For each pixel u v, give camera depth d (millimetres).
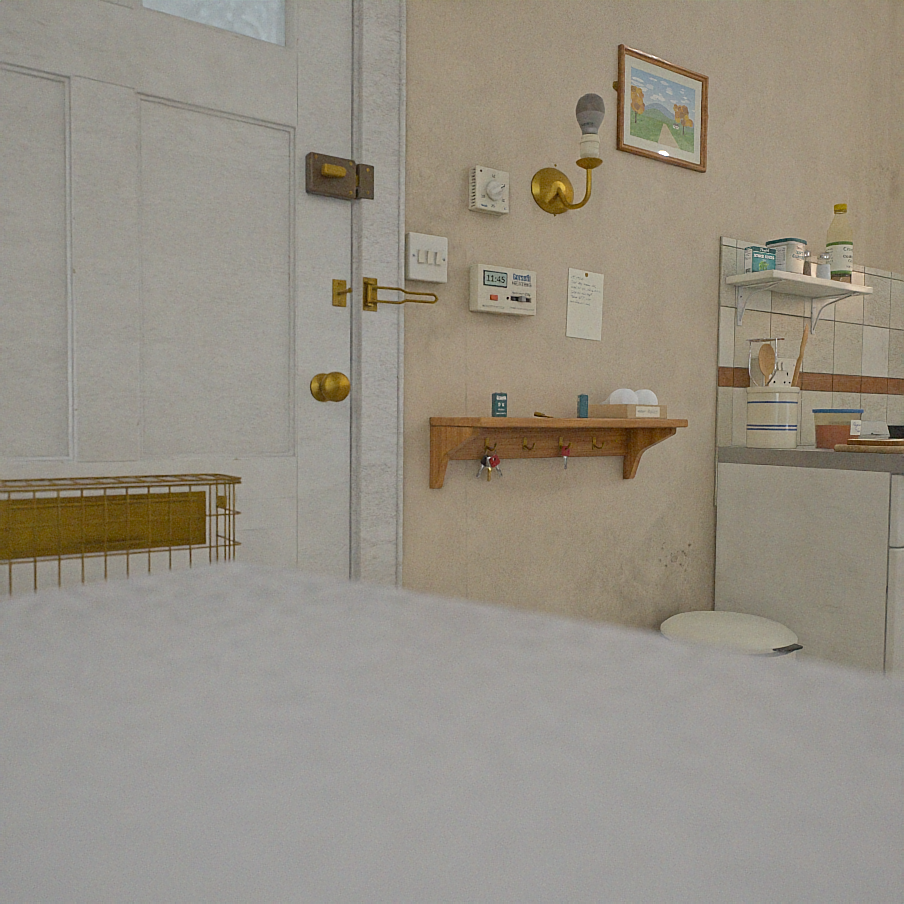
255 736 315
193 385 1354
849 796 270
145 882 216
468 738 316
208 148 1351
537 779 280
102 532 1265
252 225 1399
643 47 1891
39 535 1215
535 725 330
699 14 1995
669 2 1933
